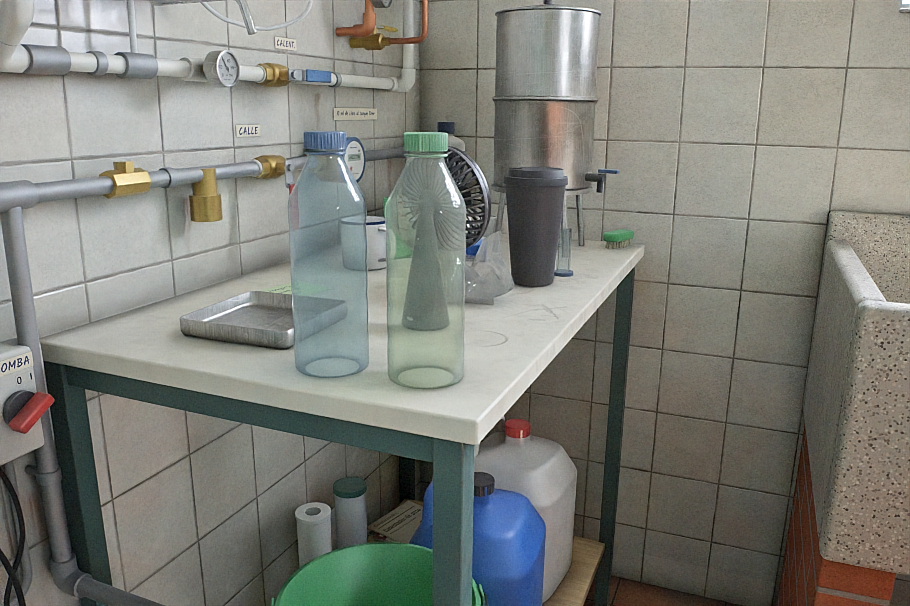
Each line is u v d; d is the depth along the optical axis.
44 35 0.802
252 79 1.079
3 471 0.784
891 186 1.369
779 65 1.397
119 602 0.815
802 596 1.196
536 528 1.236
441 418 0.637
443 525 0.668
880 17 1.313
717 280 1.536
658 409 1.650
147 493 1.027
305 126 1.293
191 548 1.126
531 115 1.268
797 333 1.497
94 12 0.860
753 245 1.492
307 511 1.285
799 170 1.426
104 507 0.956
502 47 1.283
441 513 0.666
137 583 1.024
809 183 1.425
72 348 0.804
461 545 0.666
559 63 1.241
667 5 1.451
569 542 1.487
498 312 0.962
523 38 1.244
